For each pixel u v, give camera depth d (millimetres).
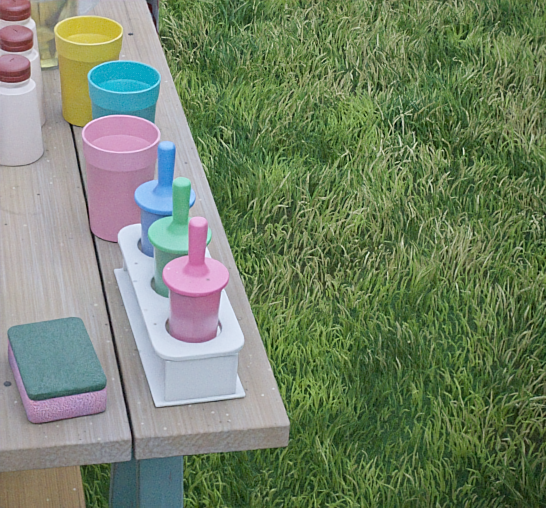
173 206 1201
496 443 2313
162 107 1634
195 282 1153
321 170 3052
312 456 2285
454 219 2888
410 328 2591
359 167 3080
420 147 3168
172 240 1205
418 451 2307
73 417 1168
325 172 3055
